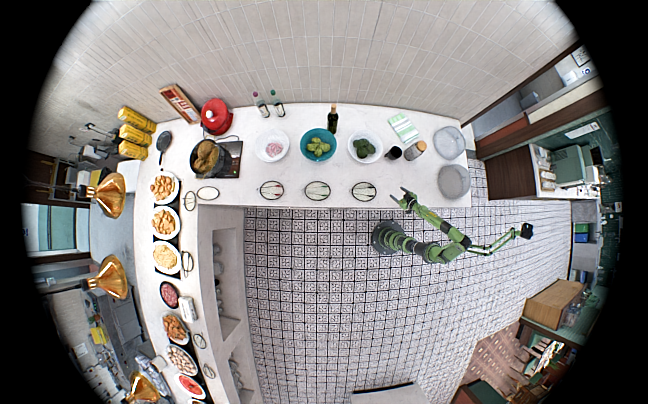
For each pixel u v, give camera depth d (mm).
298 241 1995
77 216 1989
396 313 1882
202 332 1019
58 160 1018
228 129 1207
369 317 1881
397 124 1189
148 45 452
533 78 490
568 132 727
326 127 1204
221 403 899
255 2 430
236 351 1587
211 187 1143
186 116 1134
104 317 1054
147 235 1109
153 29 382
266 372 1758
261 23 543
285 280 1941
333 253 1980
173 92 866
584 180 750
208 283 1184
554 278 1819
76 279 1009
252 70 851
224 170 1147
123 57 433
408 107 1197
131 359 1181
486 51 506
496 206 2035
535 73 450
